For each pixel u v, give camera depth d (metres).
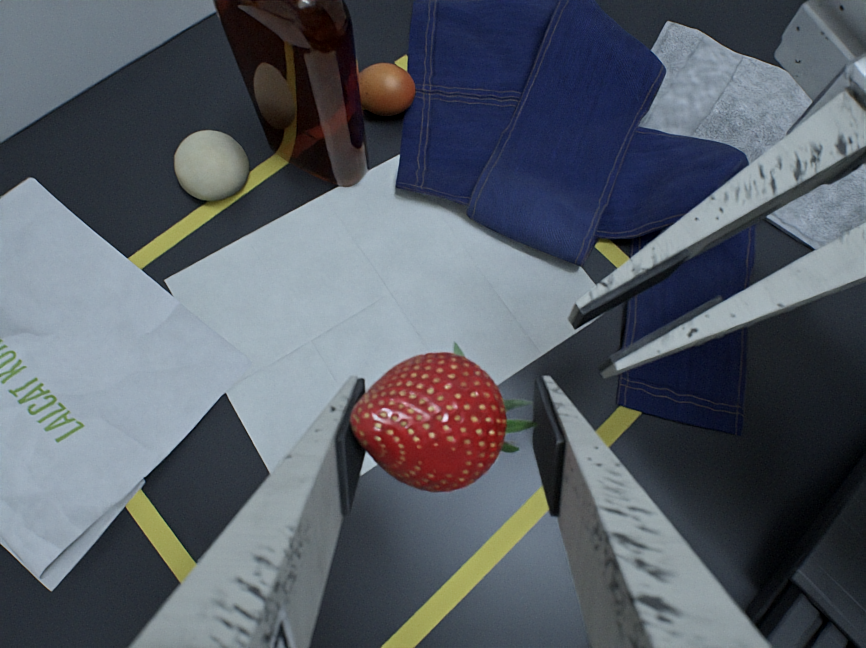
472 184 0.451
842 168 0.148
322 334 0.415
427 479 0.127
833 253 0.128
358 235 0.443
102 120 0.469
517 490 0.386
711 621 0.069
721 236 0.148
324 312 0.421
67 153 0.457
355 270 0.433
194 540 0.366
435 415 0.122
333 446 0.117
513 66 0.502
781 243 0.460
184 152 0.416
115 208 0.442
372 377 0.406
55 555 0.336
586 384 0.413
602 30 0.472
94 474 0.359
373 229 0.446
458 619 0.358
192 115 0.474
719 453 0.400
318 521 0.104
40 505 0.341
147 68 0.489
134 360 0.392
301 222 0.445
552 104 0.483
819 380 0.422
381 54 0.505
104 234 0.434
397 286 0.431
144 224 0.439
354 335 0.416
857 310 0.443
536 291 0.435
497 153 0.465
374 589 0.361
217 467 0.381
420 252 0.441
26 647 0.340
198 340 0.401
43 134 0.462
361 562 0.366
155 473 0.378
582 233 0.422
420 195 0.458
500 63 0.502
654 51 0.495
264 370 0.404
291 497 0.096
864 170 0.456
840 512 0.346
